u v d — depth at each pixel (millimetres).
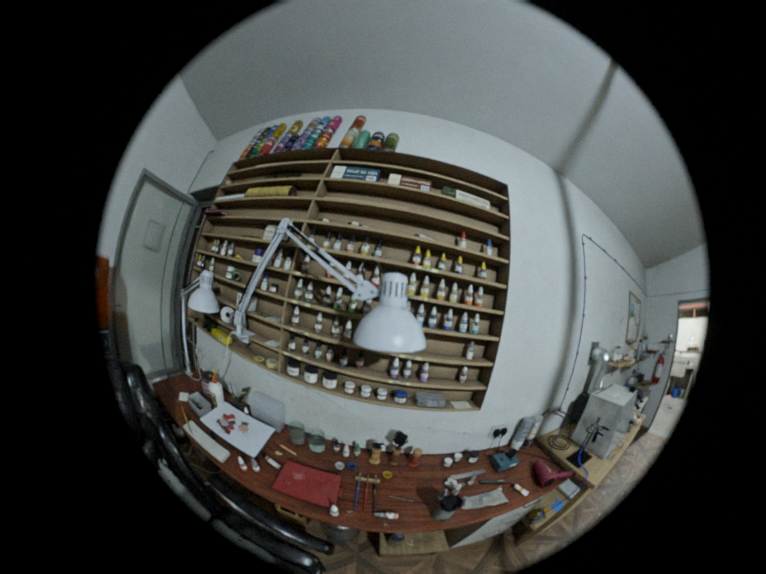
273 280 621
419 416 611
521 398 641
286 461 330
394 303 364
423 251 669
